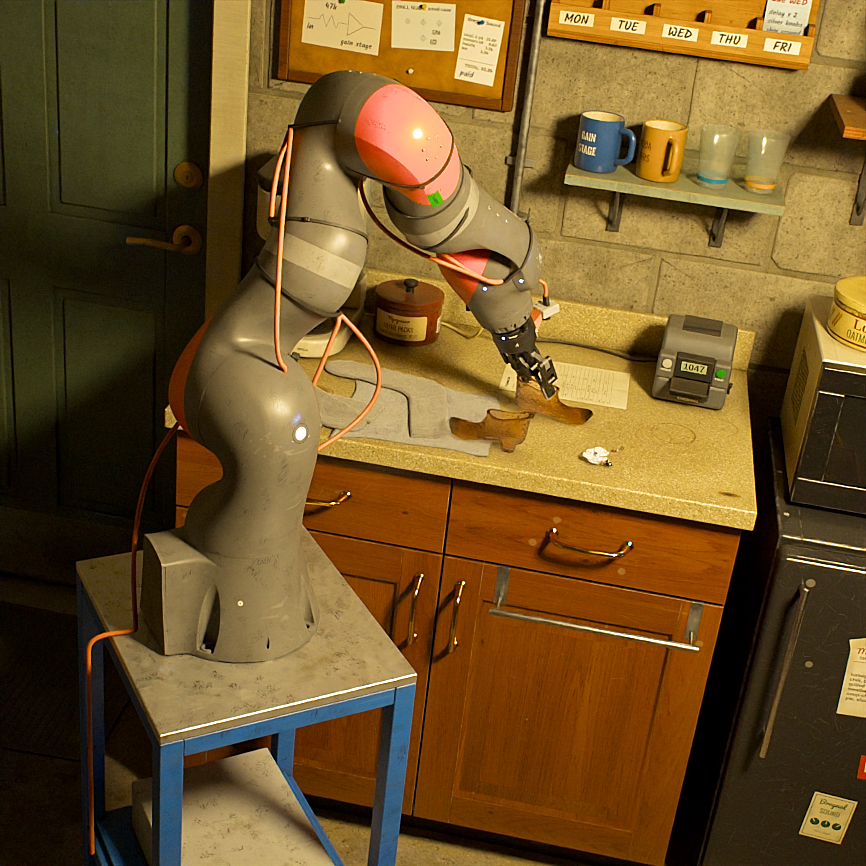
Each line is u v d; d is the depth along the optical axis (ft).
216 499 6.090
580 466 7.285
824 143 8.090
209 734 5.919
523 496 7.322
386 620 7.861
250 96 8.597
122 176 9.202
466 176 6.383
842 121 7.287
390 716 6.438
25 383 10.041
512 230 6.715
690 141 8.226
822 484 7.409
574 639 7.663
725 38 7.771
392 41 8.235
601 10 7.827
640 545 7.324
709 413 8.079
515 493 7.323
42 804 8.658
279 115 8.616
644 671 7.679
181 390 6.023
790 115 8.056
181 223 9.266
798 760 7.586
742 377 8.630
